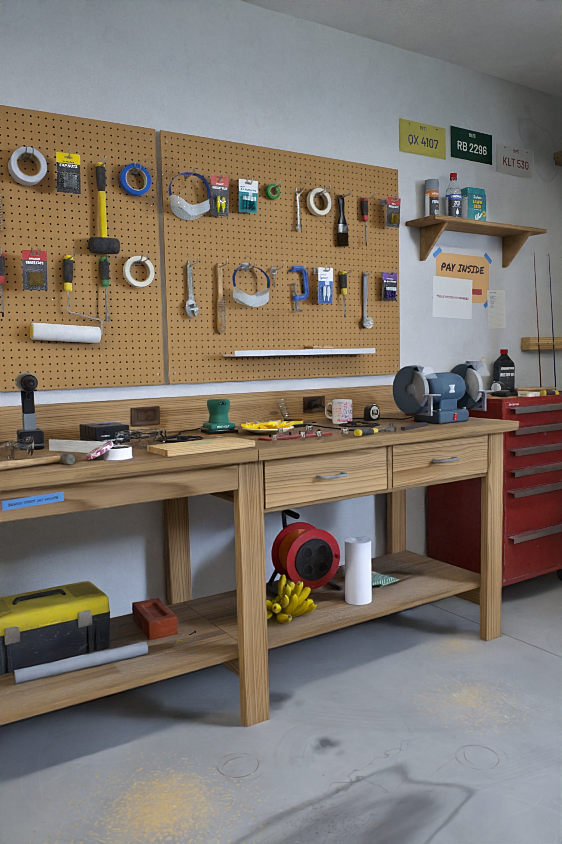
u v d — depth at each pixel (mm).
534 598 3234
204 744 2074
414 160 3239
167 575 2630
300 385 2973
